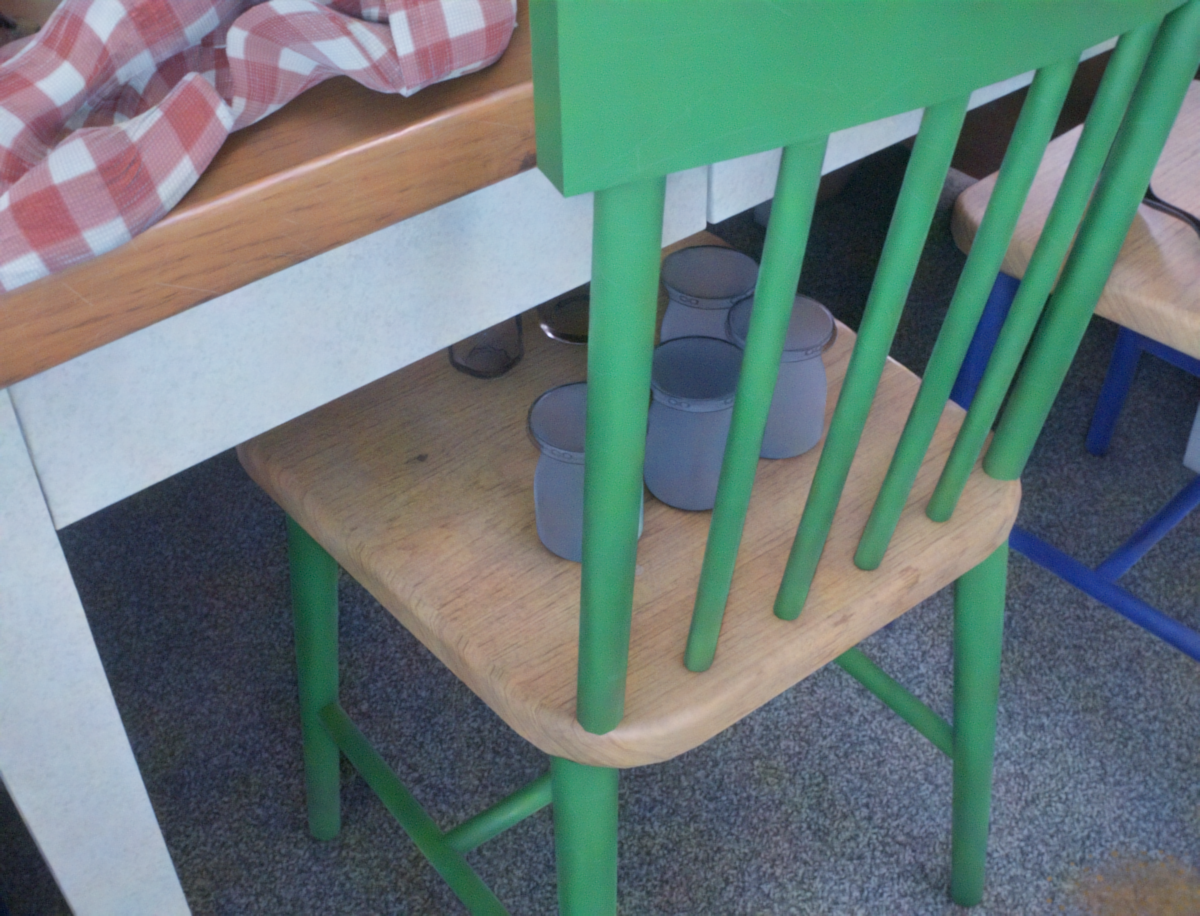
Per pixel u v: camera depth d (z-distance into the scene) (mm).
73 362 527
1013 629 1338
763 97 427
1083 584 1137
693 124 423
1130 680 1282
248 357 581
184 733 1265
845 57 434
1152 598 1363
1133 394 1619
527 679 711
